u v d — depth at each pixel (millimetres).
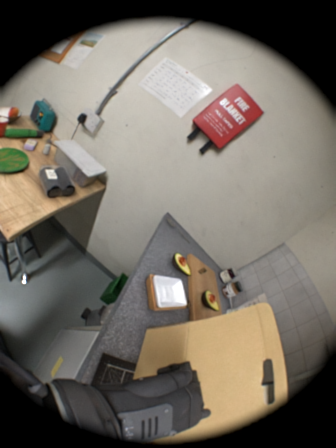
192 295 458
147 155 636
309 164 416
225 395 82
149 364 193
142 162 660
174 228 702
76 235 1074
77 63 377
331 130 259
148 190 730
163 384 63
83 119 529
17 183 358
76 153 556
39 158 491
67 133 646
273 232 653
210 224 738
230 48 243
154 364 187
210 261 799
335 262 310
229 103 393
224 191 632
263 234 677
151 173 679
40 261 844
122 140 620
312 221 538
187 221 764
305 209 527
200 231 774
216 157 563
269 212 610
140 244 932
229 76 343
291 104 307
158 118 531
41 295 721
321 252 405
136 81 442
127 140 616
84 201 873
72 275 992
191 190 674
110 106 532
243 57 256
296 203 535
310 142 360
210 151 557
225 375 106
